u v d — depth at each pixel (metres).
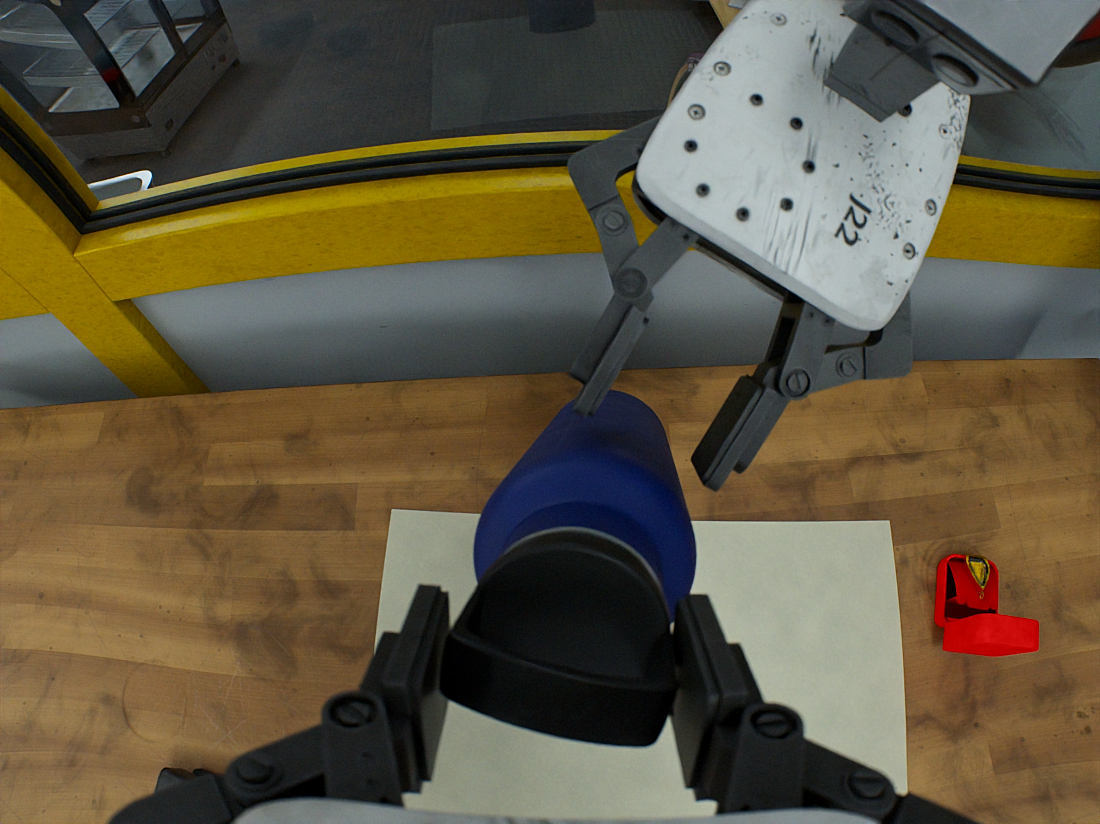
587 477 0.182
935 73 0.129
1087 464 0.497
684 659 0.131
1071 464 0.498
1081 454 0.502
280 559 0.477
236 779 0.084
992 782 0.375
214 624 0.449
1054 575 0.449
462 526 0.489
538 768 0.403
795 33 0.166
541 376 0.551
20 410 0.547
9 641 0.432
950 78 0.121
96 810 0.373
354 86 2.080
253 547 0.481
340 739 0.092
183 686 0.423
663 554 0.180
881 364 0.201
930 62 0.123
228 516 0.493
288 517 0.493
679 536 0.183
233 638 0.445
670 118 0.180
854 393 0.539
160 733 0.403
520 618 0.145
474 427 0.529
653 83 2.031
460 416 0.534
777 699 0.421
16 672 0.420
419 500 0.500
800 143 0.173
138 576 0.466
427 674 0.116
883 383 0.543
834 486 0.498
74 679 0.419
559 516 0.166
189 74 1.948
